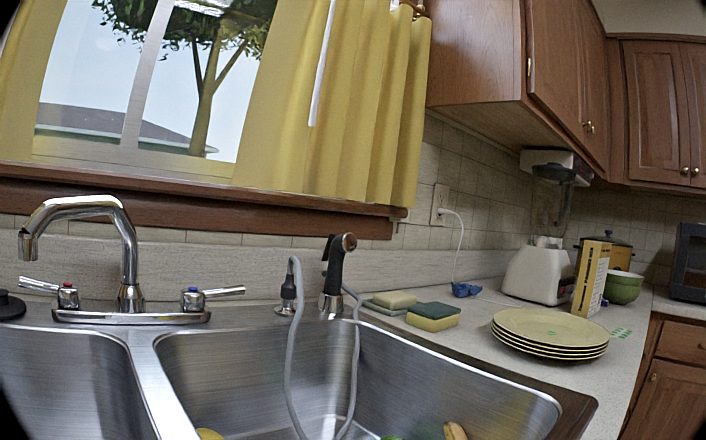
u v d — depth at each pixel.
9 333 0.255
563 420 0.302
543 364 0.475
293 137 0.600
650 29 1.157
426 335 0.591
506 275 0.970
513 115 0.851
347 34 0.642
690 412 0.730
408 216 0.923
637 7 1.191
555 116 0.801
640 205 1.502
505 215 1.307
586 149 1.041
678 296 0.941
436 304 0.684
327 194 0.652
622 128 1.348
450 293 0.940
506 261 1.330
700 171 1.027
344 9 0.663
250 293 0.646
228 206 0.612
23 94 0.307
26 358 0.269
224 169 0.753
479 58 0.758
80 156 0.508
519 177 1.364
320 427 0.561
